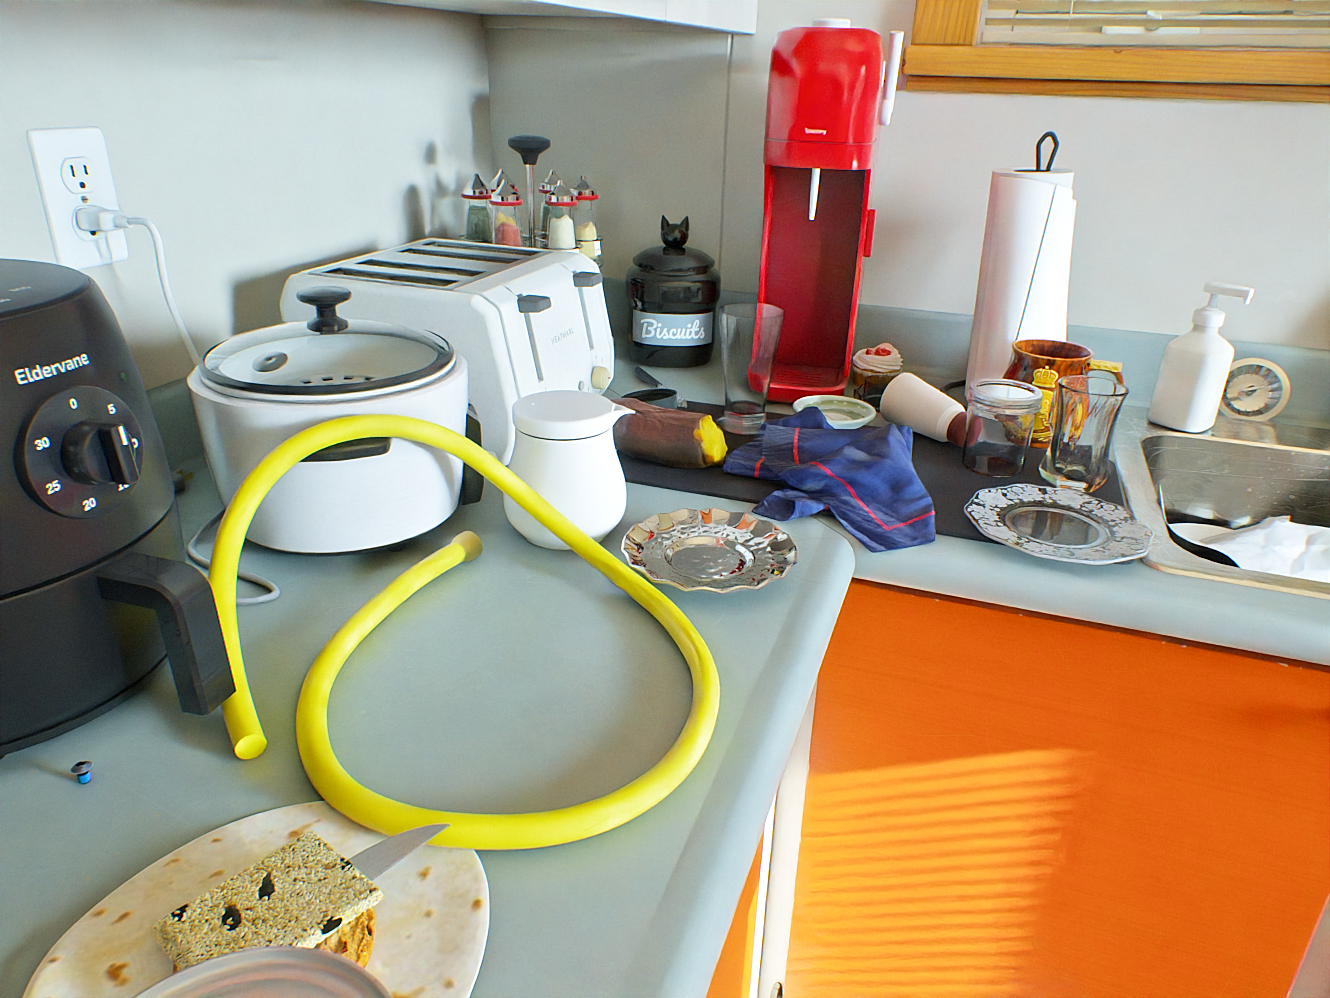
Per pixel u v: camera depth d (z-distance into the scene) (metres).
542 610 0.740
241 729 0.573
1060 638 0.869
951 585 0.839
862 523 0.890
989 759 0.941
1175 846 0.911
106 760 0.571
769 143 1.106
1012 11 1.268
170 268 0.929
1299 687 0.816
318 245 1.124
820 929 1.098
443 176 1.347
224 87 0.958
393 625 0.714
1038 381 1.052
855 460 0.926
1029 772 0.932
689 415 0.980
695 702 0.613
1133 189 1.204
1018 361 1.072
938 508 0.925
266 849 0.509
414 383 0.754
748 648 0.700
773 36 1.271
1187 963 0.956
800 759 1.040
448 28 1.304
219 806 0.539
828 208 1.205
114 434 0.520
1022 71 1.163
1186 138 1.166
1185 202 1.192
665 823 0.537
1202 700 0.848
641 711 0.628
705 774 0.574
